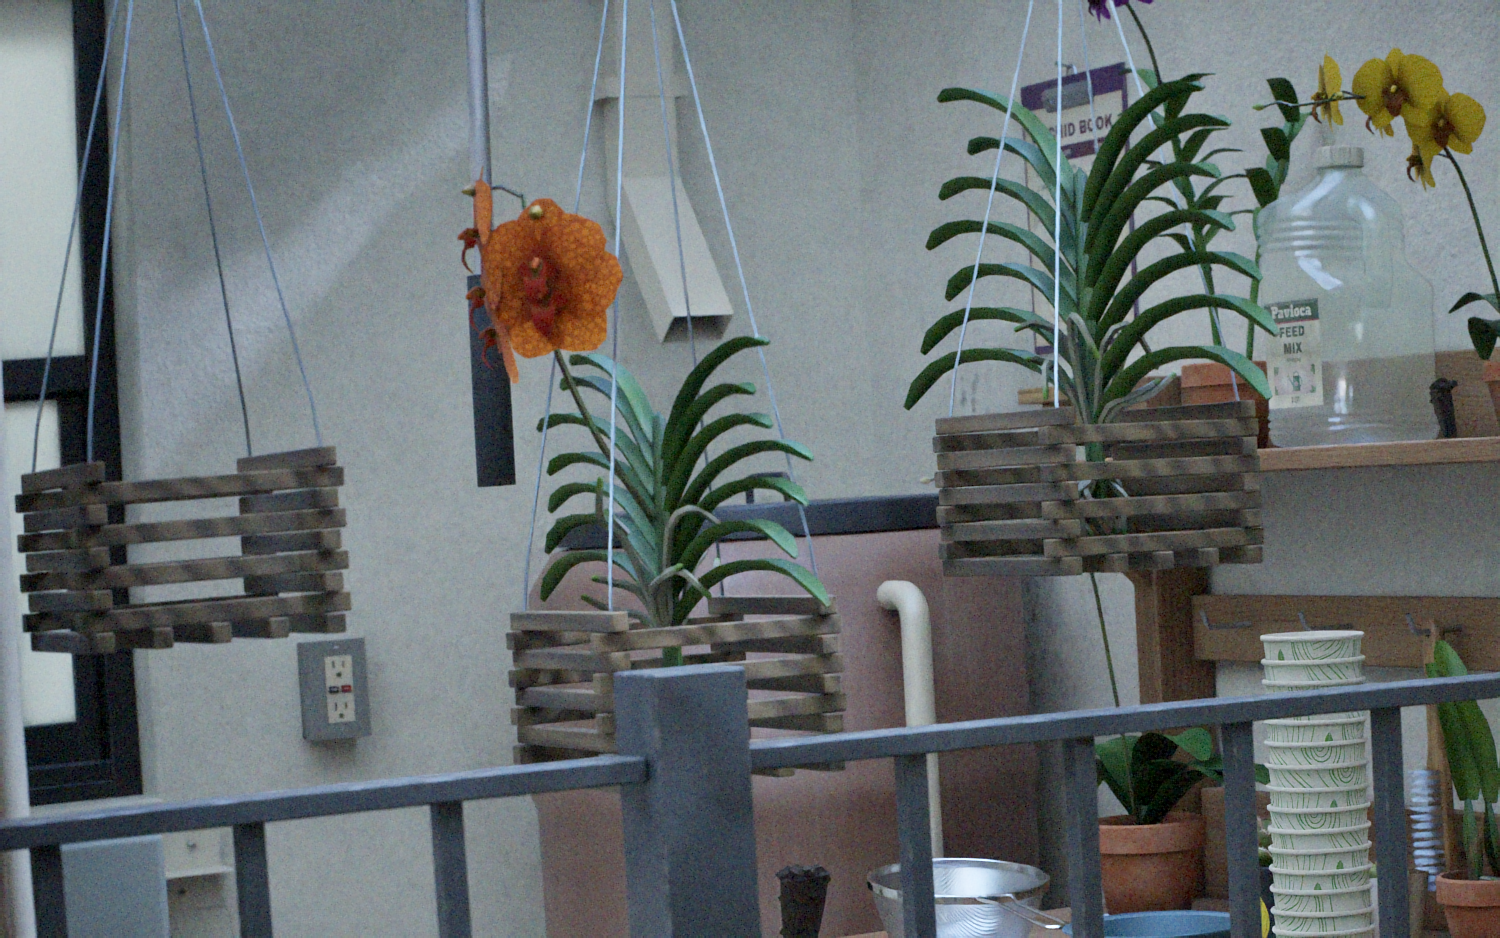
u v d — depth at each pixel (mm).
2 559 1512
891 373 4199
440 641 3984
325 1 3831
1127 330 1978
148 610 1662
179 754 3826
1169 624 3594
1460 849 3239
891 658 3593
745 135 4131
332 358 3881
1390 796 1826
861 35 4173
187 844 3824
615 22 3969
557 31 3987
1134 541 1960
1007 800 3731
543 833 3770
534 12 3969
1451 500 3238
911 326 4141
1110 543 1952
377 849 3964
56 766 3825
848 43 4193
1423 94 2792
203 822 1479
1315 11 3330
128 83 3717
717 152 4113
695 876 1597
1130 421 2092
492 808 4037
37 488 1726
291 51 3815
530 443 4021
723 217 4126
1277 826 2543
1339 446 3034
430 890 4004
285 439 3860
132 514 3812
